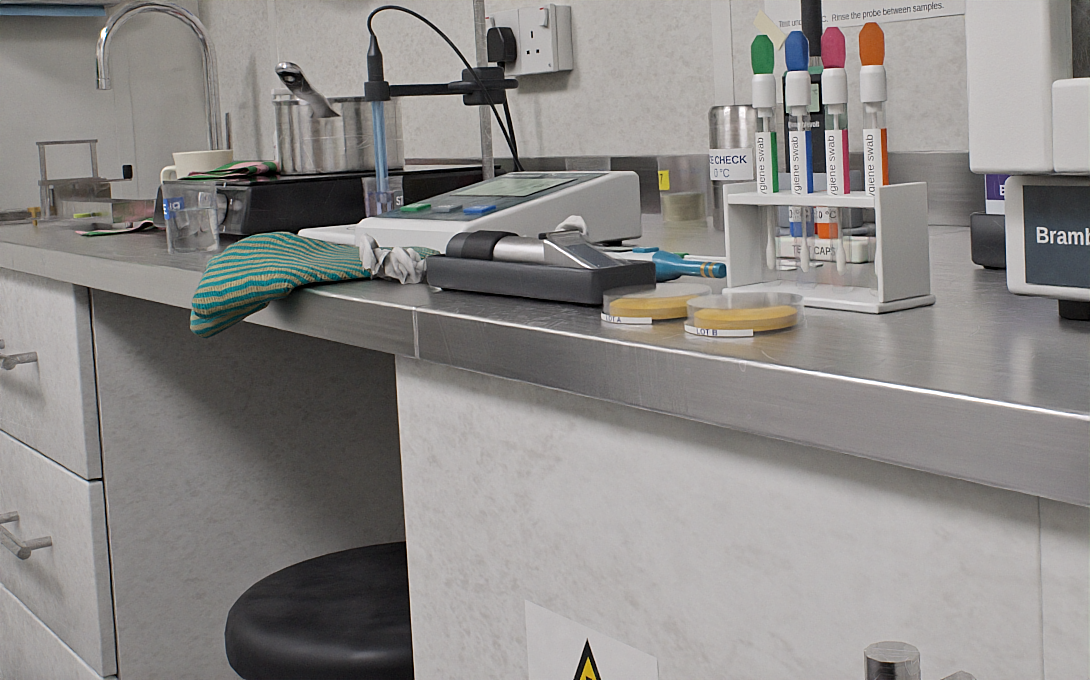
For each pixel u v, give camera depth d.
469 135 1.970
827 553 0.629
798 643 0.649
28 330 1.707
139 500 1.594
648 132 1.647
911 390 0.557
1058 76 0.658
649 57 1.634
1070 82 0.644
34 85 2.559
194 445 1.633
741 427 0.641
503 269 0.895
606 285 0.829
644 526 0.737
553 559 0.810
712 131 1.342
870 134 0.770
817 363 0.616
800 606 0.646
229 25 2.628
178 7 2.430
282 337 1.698
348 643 1.231
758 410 0.631
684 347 0.676
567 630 0.803
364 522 1.774
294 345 1.709
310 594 1.361
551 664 0.820
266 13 2.489
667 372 0.681
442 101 2.022
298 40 2.392
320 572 1.428
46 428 1.678
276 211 1.496
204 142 2.762
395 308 0.901
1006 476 0.523
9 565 1.887
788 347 0.662
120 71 2.655
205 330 1.065
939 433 0.547
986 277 0.890
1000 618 0.554
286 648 1.240
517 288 0.885
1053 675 0.536
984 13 0.678
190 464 1.630
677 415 0.679
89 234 1.708
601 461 0.763
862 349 0.647
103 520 1.572
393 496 1.800
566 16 1.747
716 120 1.333
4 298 1.789
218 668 1.658
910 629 0.592
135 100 2.675
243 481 1.672
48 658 1.760
